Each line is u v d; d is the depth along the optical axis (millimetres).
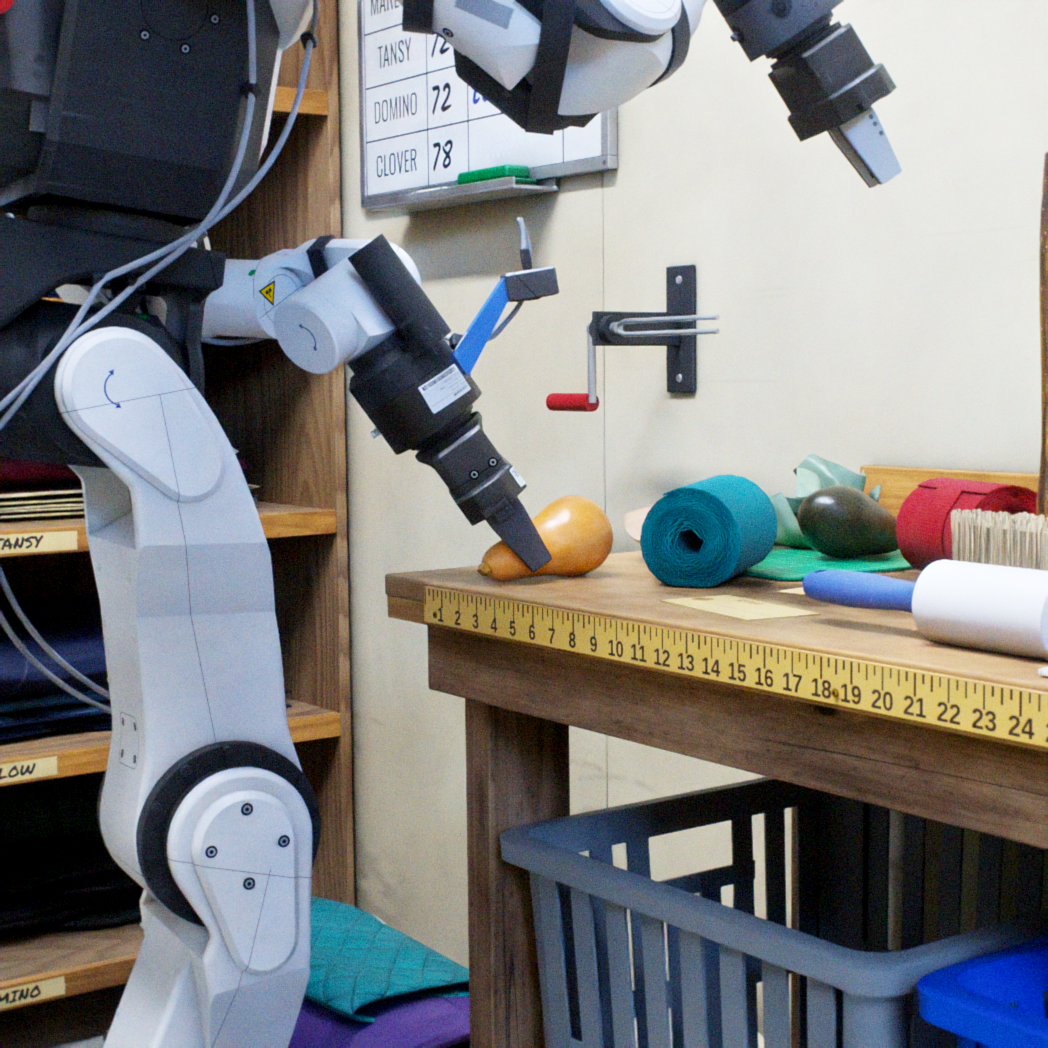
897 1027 1192
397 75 2545
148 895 1456
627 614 1249
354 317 1382
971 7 1717
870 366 1852
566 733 1571
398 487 2636
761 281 1978
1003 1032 1065
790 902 2000
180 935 1371
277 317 1389
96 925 2704
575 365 2265
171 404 1267
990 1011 1076
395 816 2700
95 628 2667
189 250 1288
